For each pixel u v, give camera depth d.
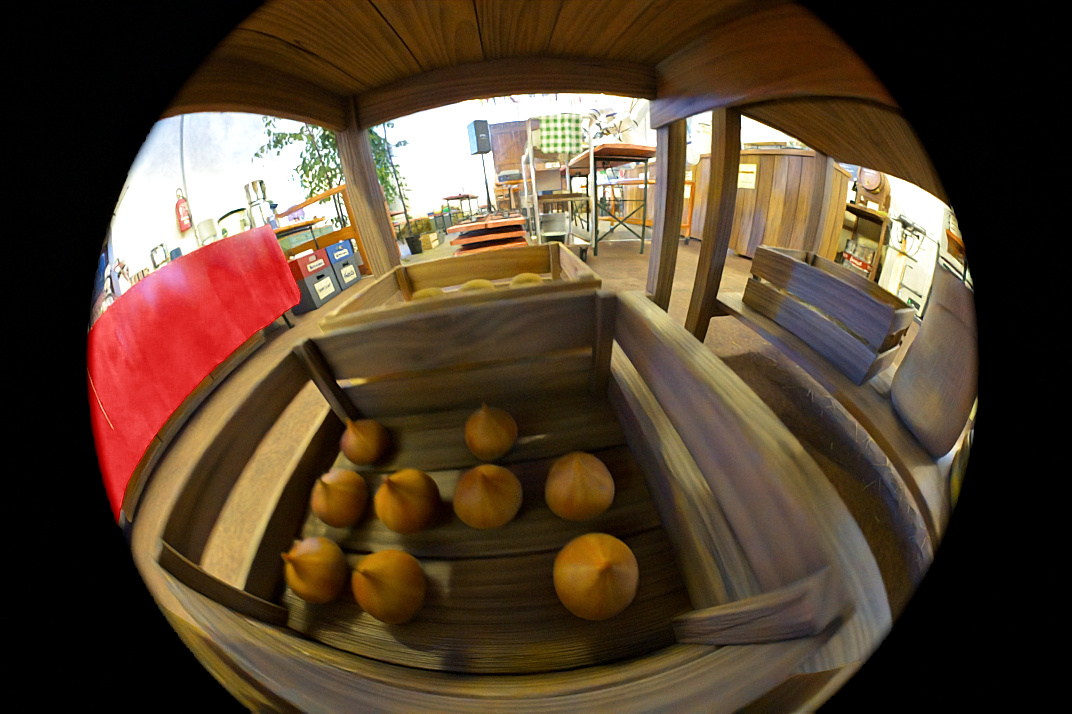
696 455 0.137
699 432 0.133
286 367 0.219
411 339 0.264
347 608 0.134
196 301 0.638
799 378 0.560
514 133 5.792
